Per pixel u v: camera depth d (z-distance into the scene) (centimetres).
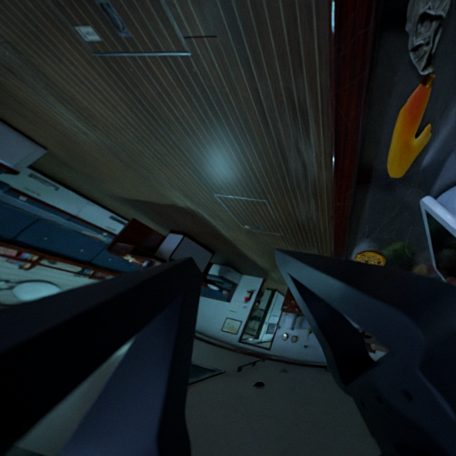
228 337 362.9
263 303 511.1
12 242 185.8
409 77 11.8
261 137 88.5
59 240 211.0
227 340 360.5
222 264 368.3
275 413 121.2
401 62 11.2
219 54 62.9
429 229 20.4
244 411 119.1
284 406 133.5
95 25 62.8
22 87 91.4
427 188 19.3
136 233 206.2
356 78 10.2
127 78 76.7
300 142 86.6
